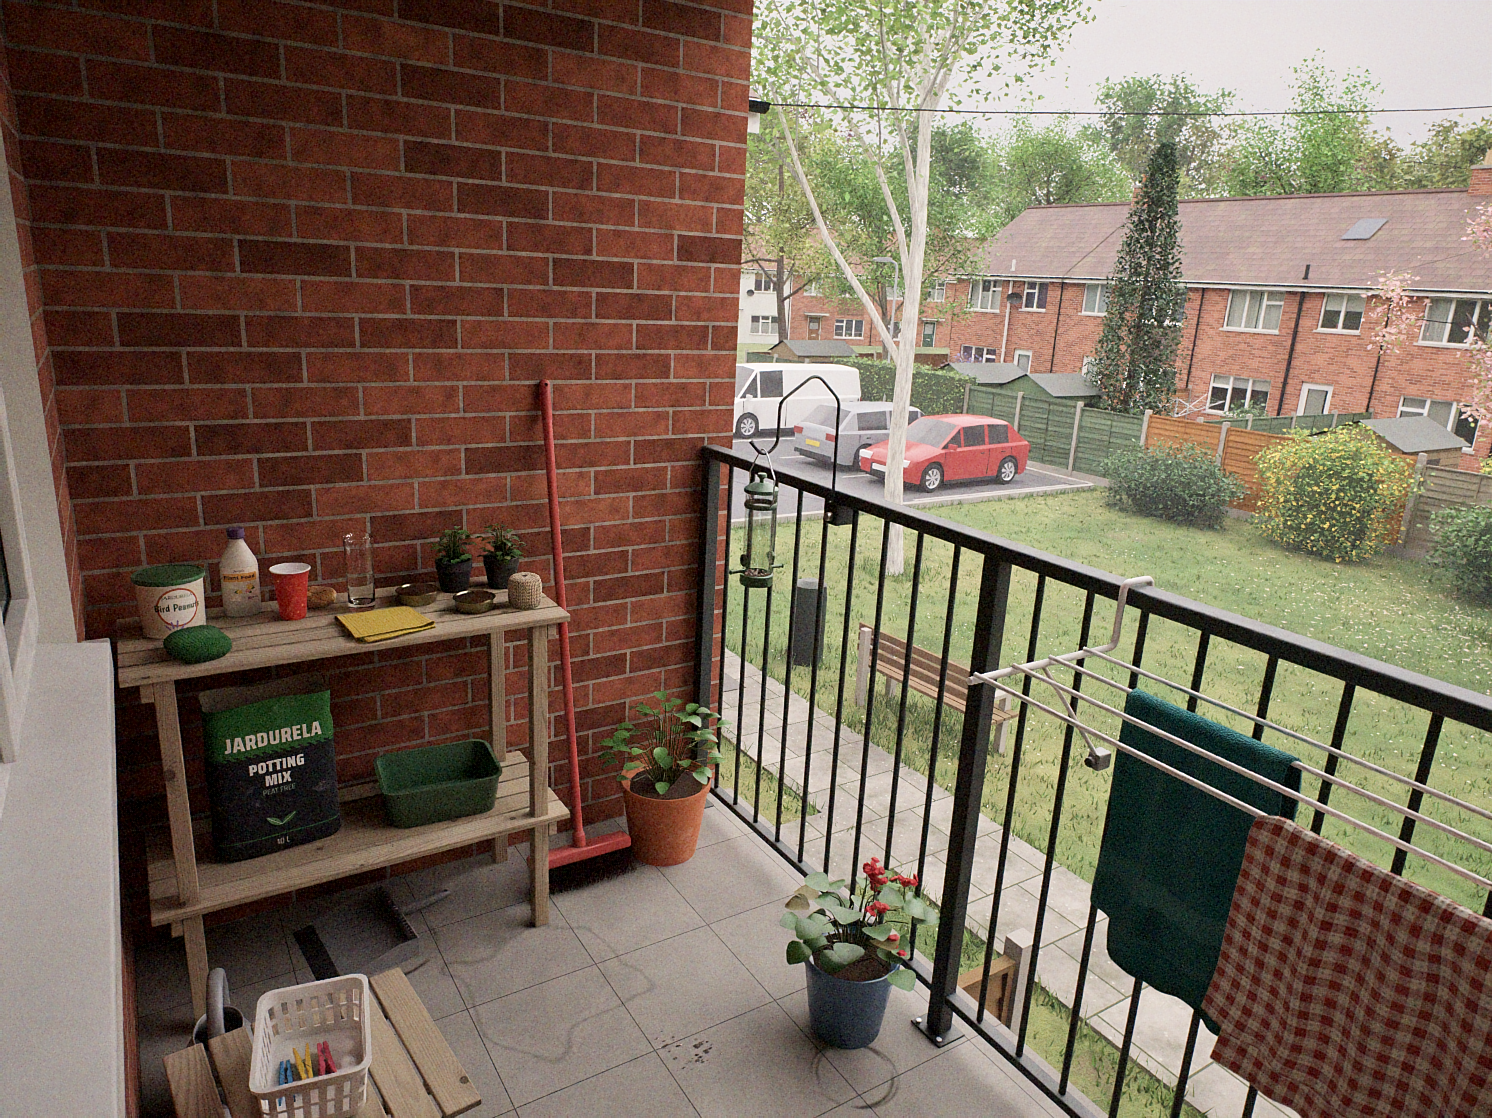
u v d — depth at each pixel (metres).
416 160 2.115
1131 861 1.395
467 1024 2.056
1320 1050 1.028
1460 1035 0.900
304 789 2.102
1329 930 0.992
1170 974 1.394
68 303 1.856
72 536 1.874
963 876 1.986
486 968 2.223
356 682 2.343
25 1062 0.803
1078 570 1.643
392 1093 1.356
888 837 2.182
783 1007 2.151
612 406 2.513
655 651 2.782
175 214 1.909
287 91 1.956
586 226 2.354
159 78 1.841
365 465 2.224
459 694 2.494
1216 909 1.282
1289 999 1.032
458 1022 2.060
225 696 2.068
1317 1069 1.033
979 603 1.847
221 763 1.992
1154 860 1.342
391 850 2.135
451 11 2.076
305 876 2.030
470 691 2.508
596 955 2.283
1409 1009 0.944
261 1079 1.304
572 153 2.290
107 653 1.638
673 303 2.529
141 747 2.126
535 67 2.196
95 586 2.001
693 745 2.908
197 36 1.855
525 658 2.567
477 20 2.107
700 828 2.831
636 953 2.297
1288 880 1.027
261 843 2.075
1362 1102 0.988
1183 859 1.311
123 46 1.800
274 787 2.062
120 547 2.007
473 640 2.476
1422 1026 0.943
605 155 2.333
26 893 1.009
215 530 2.093
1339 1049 1.010
